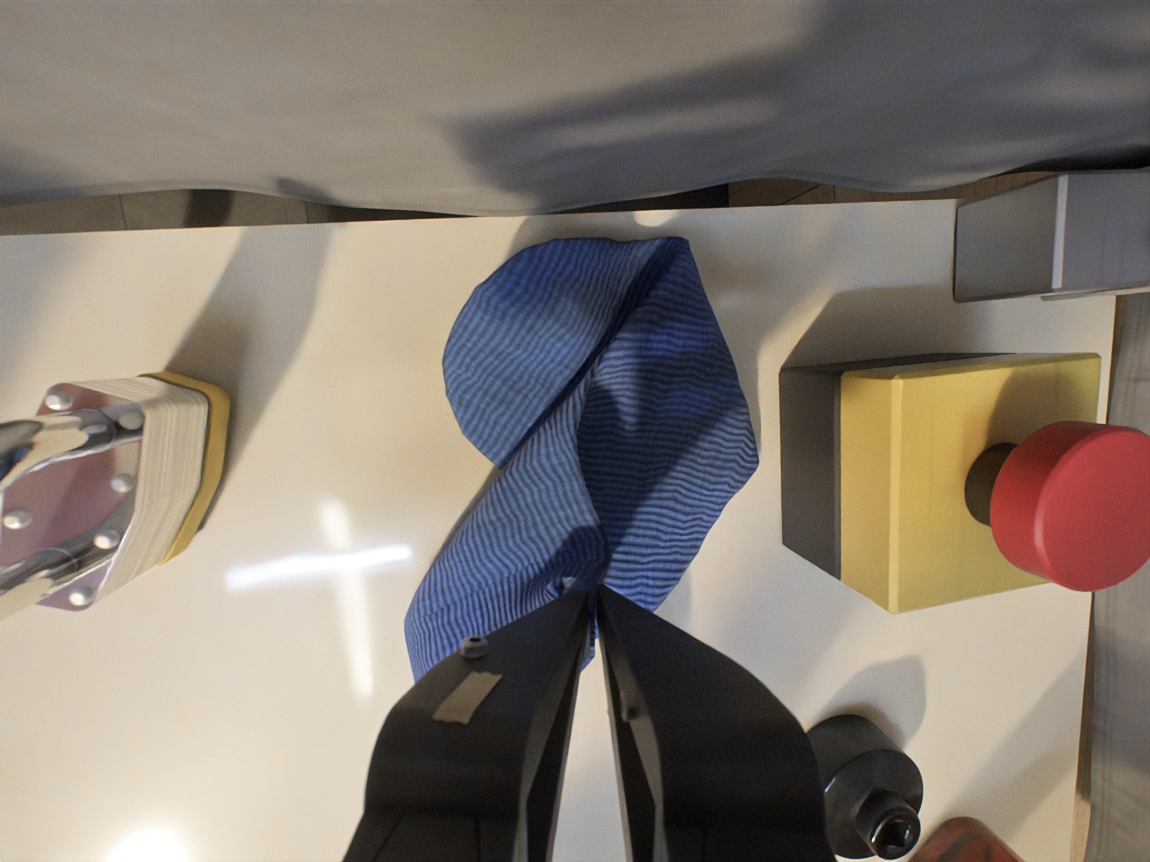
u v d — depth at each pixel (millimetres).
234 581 156
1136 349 204
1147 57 98
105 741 155
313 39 69
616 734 100
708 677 78
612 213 162
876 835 178
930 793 224
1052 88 110
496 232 156
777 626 196
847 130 133
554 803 90
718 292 172
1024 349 200
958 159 149
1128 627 215
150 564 132
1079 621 226
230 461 151
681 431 160
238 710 161
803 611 197
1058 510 112
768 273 175
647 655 87
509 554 147
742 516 186
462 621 149
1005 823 235
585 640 131
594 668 183
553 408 149
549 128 97
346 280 150
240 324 146
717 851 57
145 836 161
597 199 155
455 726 64
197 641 156
